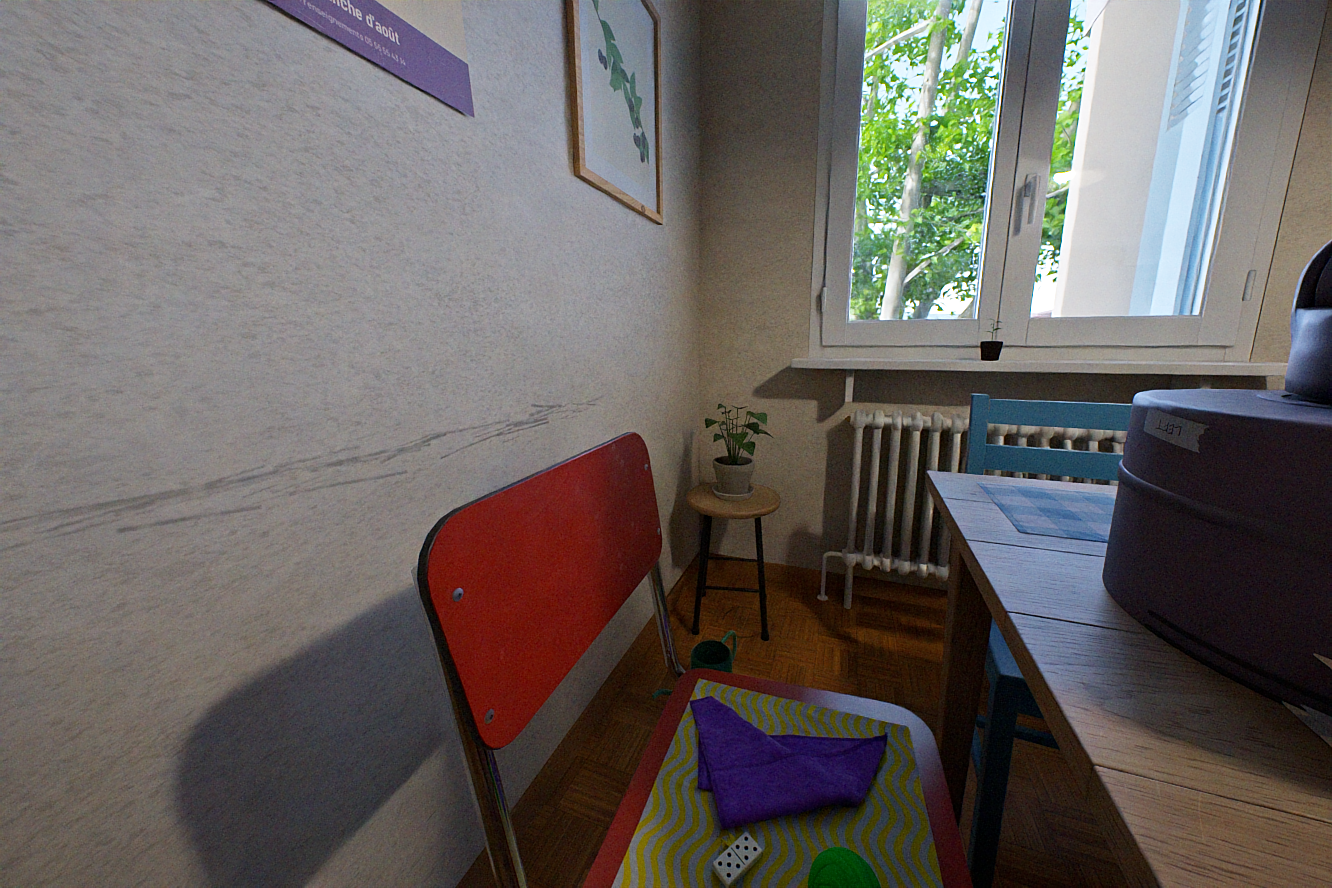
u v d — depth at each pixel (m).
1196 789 0.221
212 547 0.435
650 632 1.453
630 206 1.164
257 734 0.478
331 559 0.538
